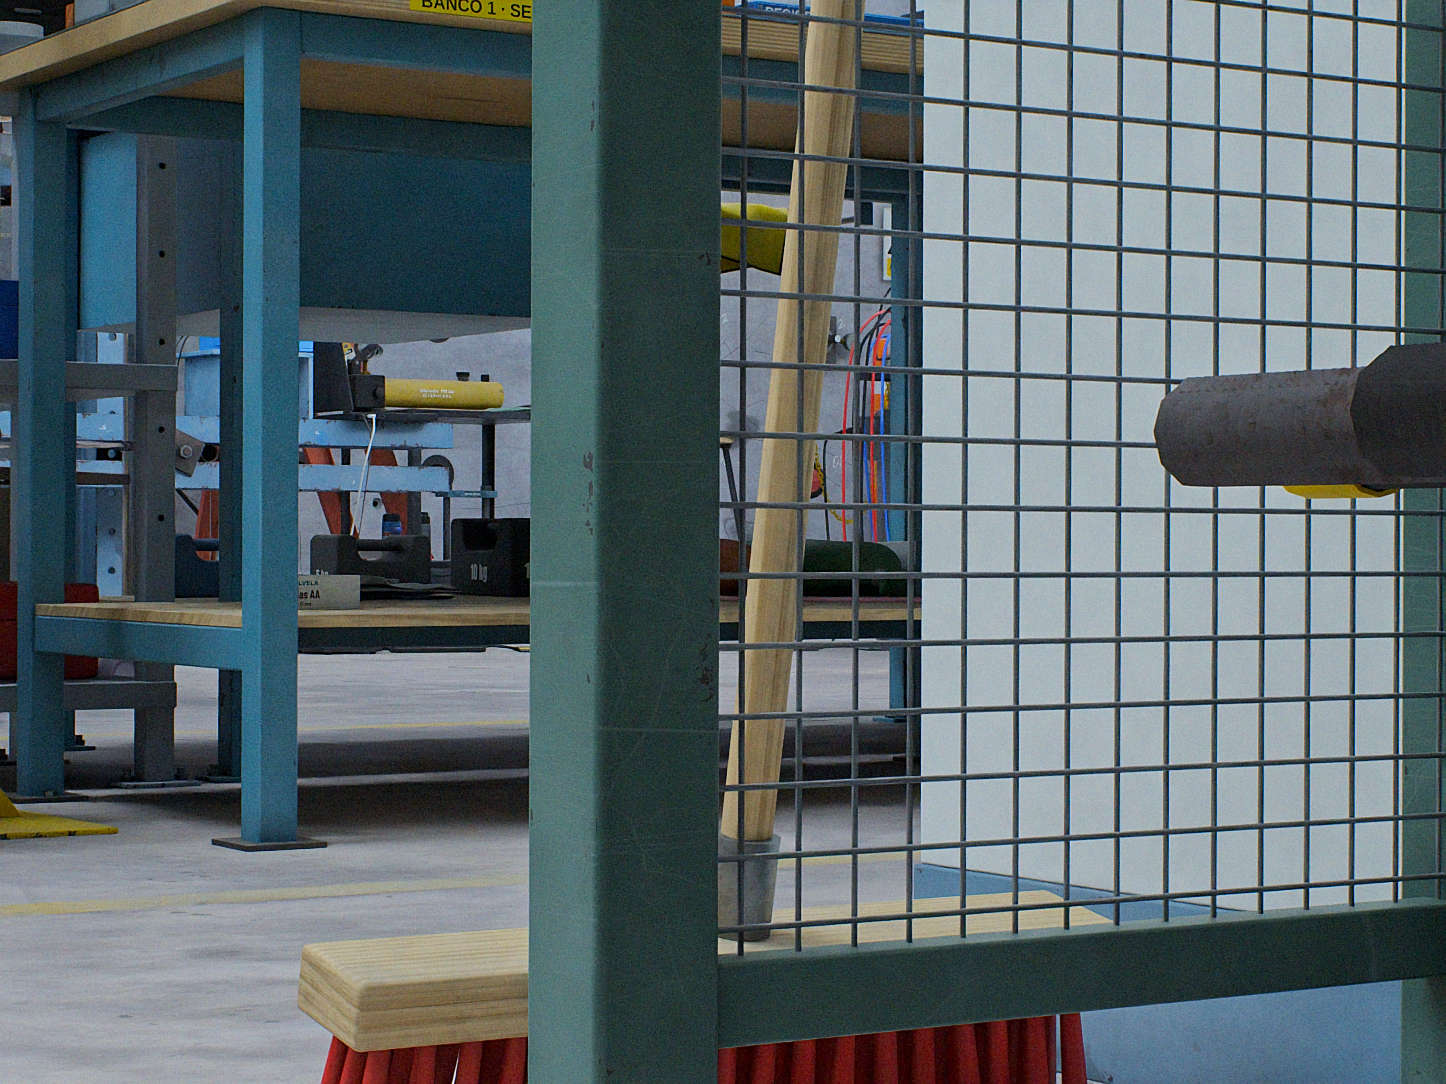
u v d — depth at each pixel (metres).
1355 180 1.267
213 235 3.786
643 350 1.055
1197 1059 1.566
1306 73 1.249
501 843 2.905
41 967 2.053
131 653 3.110
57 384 3.353
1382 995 1.457
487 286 3.862
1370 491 0.995
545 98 1.077
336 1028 1.283
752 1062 1.396
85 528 8.266
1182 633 1.581
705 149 1.068
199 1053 1.713
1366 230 1.472
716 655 1.072
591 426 1.050
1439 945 1.277
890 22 3.639
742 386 1.107
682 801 1.064
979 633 1.723
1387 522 1.460
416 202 3.809
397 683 6.130
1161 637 1.209
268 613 2.846
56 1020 1.828
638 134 1.054
